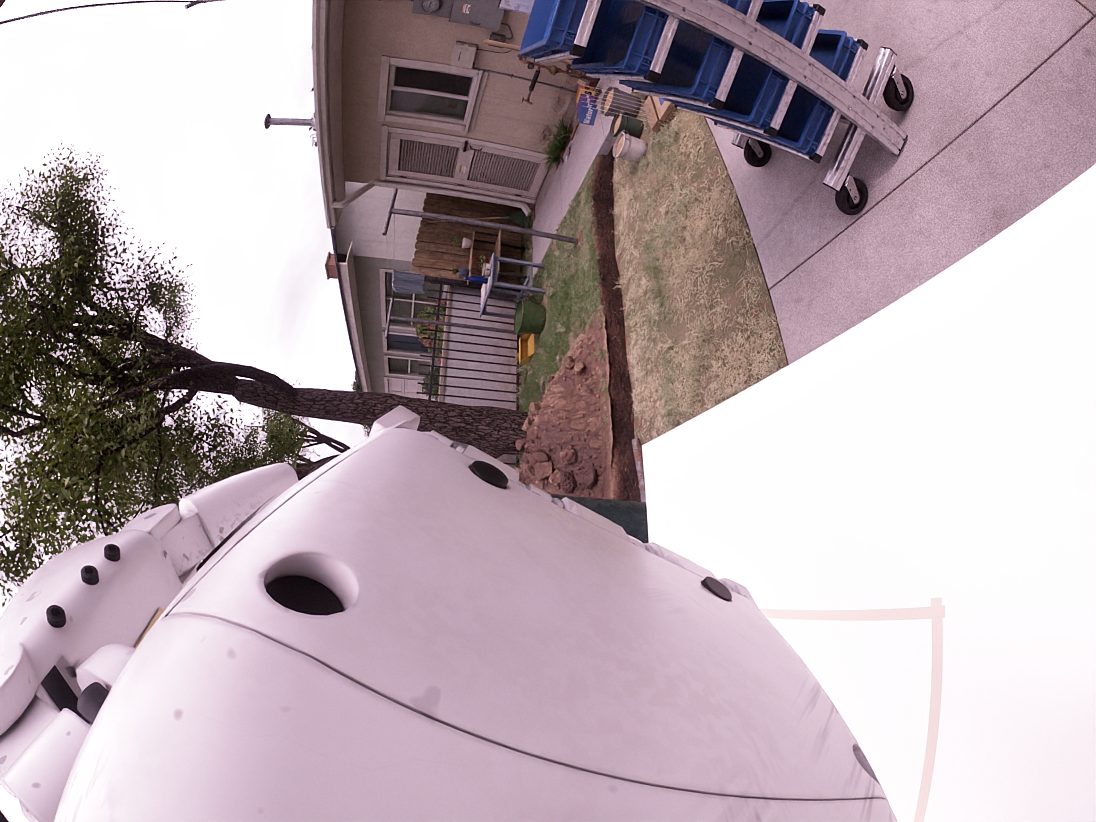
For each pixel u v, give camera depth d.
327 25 2.545
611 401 2.969
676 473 0.740
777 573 0.490
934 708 0.244
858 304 1.146
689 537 0.682
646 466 0.840
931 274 0.887
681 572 0.063
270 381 3.020
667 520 0.750
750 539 0.548
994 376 0.254
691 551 0.671
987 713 0.190
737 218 1.742
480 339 5.637
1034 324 0.213
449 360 5.401
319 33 2.544
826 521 0.431
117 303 1.912
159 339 2.729
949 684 0.239
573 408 3.171
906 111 0.868
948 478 0.294
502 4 1.033
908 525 0.329
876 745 0.287
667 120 2.263
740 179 1.700
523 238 6.042
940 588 0.280
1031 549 0.201
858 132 0.914
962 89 0.656
